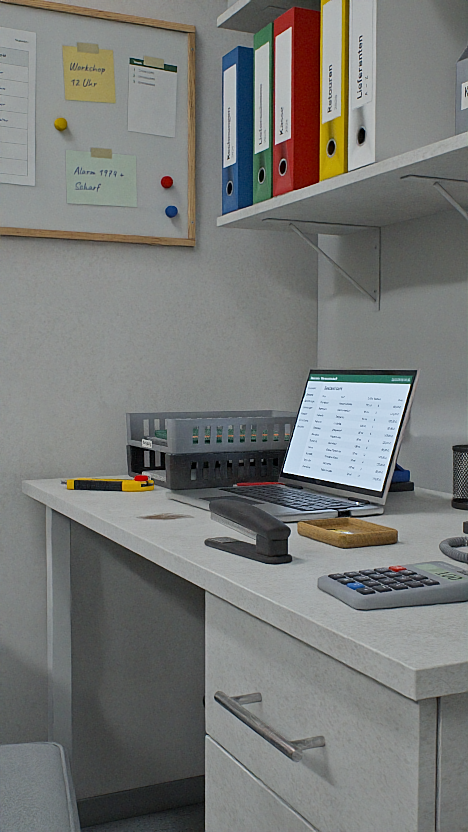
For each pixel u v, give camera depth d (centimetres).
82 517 149.9
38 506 192.4
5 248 186.9
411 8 144.8
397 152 145.1
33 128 186.9
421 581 91.9
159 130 198.0
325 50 155.5
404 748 75.7
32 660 193.5
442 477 177.8
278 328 213.6
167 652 206.2
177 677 207.5
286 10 182.4
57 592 185.3
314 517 138.4
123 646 201.8
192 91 200.2
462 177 143.8
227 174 190.7
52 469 193.2
